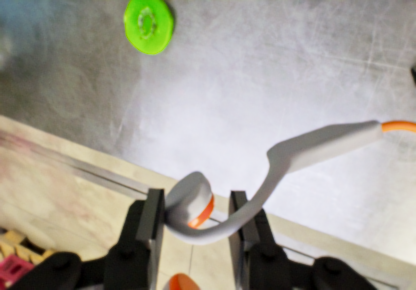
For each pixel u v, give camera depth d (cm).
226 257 180.9
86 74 34.3
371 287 9.6
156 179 171.7
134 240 11.1
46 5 31.9
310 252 156.6
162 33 28.0
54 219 229.5
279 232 157.7
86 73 34.2
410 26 21.7
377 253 142.6
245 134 30.6
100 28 30.9
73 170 194.1
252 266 10.2
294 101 27.3
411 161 26.1
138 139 36.0
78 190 201.9
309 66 25.5
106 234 214.0
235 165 32.8
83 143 39.7
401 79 23.5
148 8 27.4
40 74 36.8
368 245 31.6
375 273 148.3
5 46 36.8
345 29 23.4
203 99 30.5
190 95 30.8
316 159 14.2
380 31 22.6
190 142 33.5
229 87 28.9
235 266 12.4
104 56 32.3
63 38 33.1
